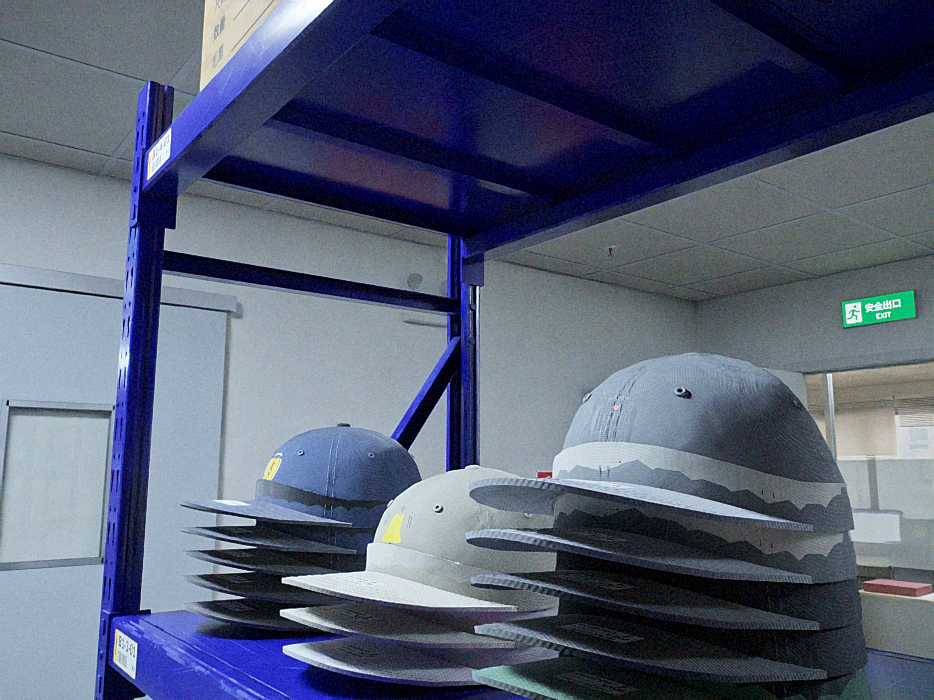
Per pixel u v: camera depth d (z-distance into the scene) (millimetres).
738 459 412
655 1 608
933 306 3711
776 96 762
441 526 596
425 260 3587
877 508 5023
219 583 732
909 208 3082
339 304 3283
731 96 763
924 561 4772
